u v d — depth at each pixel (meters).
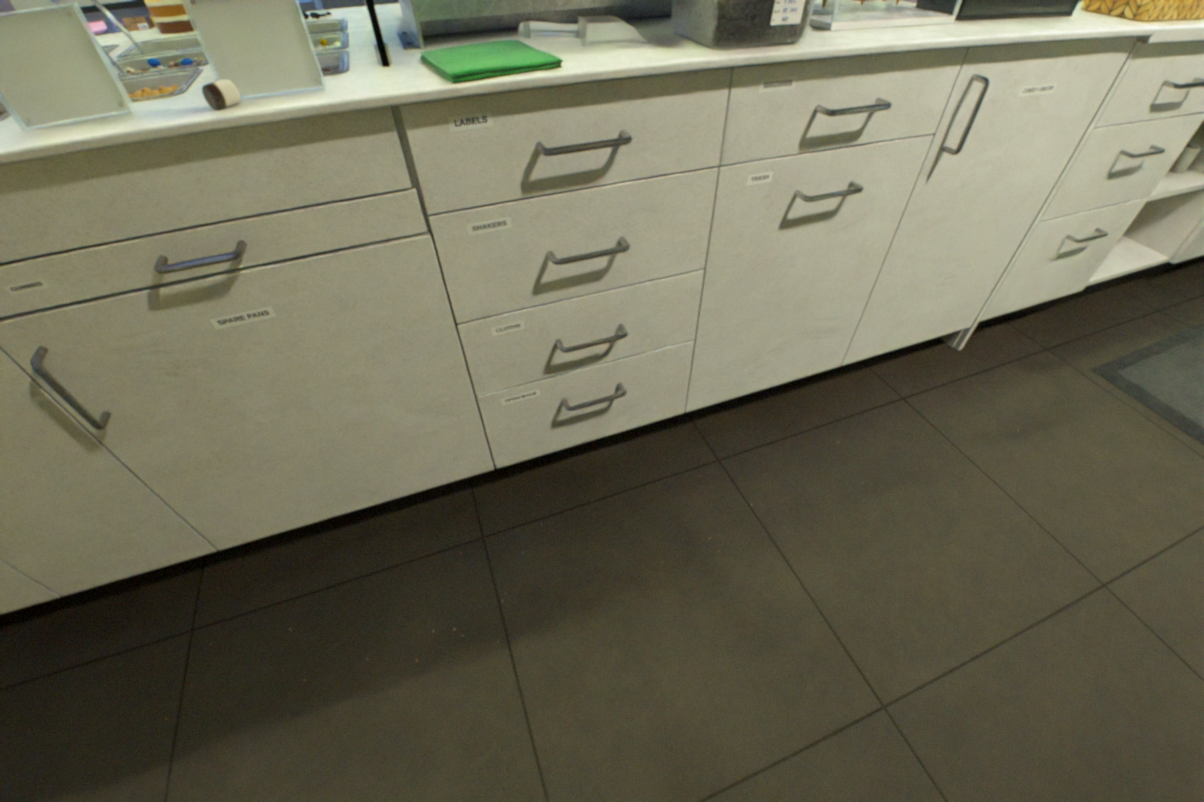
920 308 1.345
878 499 1.199
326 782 0.821
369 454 0.991
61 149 0.516
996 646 0.958
